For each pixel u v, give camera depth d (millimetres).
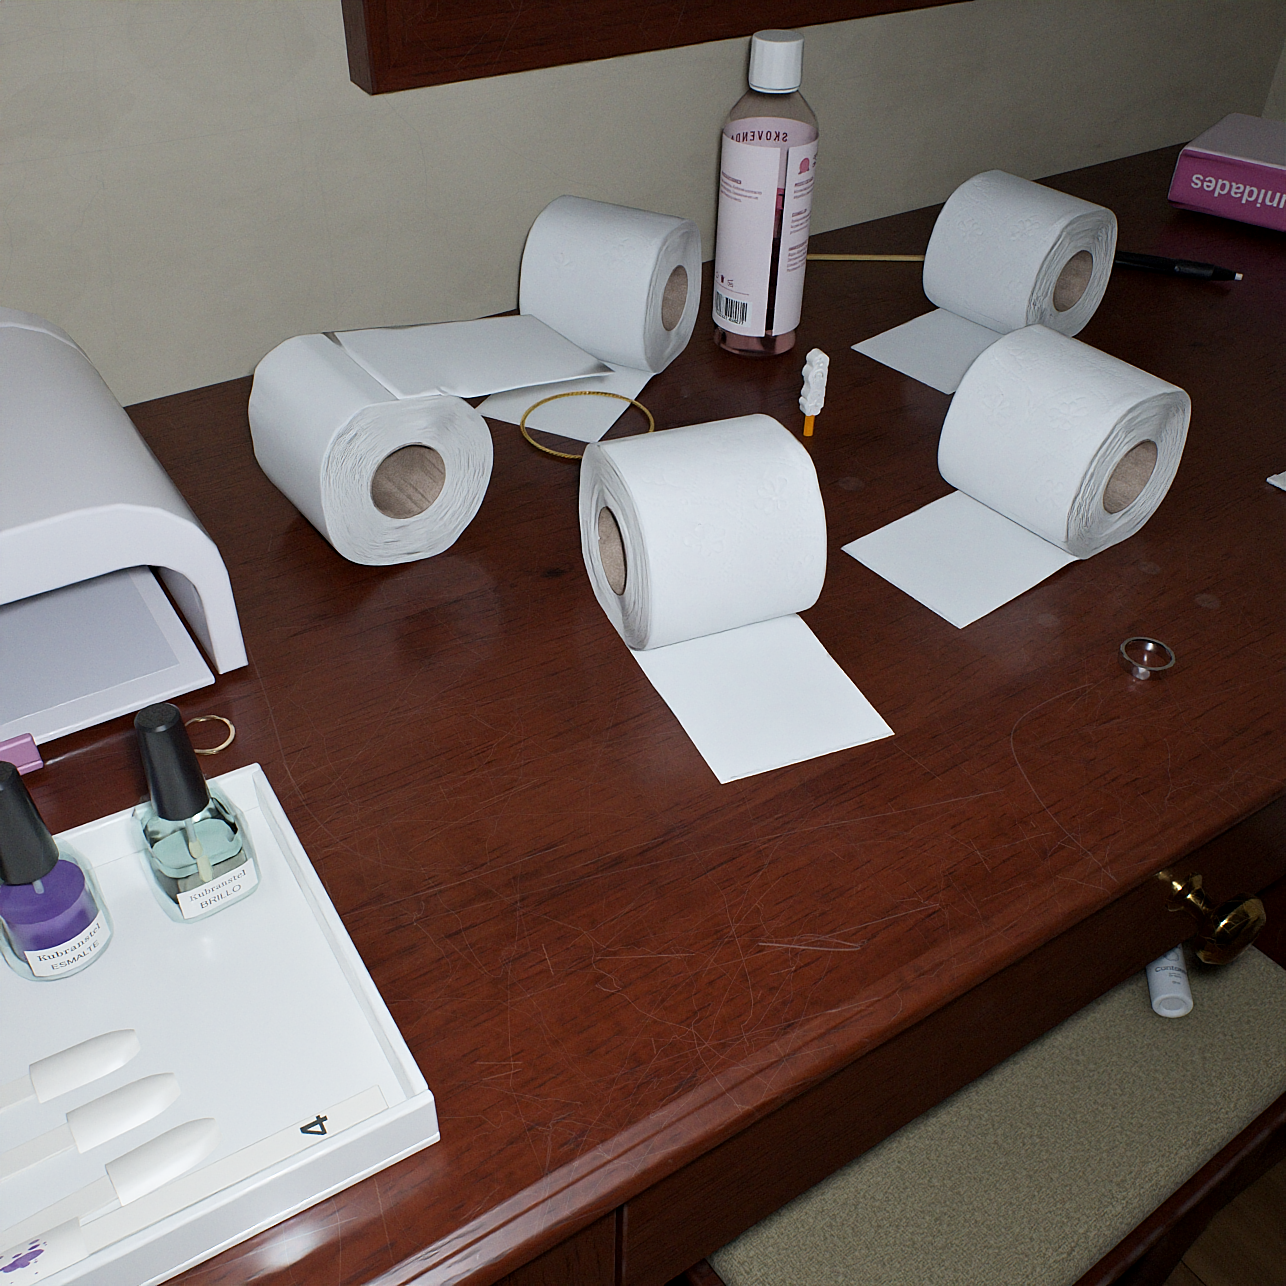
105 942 399
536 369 574
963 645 536
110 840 426
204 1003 389
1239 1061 738
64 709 485
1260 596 567
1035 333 586
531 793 465
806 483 499
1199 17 1004
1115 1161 689
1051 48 934
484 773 473
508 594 558
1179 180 904
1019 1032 524
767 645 532
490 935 416
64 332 580
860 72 850
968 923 423
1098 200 946
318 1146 335
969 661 528
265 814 442
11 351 530
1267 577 578
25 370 518
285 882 426
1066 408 550
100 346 672
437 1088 373
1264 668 528
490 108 720
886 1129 499
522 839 448
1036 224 709
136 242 654
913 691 513
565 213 694
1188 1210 707
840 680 516
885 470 644
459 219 747
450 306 775
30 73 588
